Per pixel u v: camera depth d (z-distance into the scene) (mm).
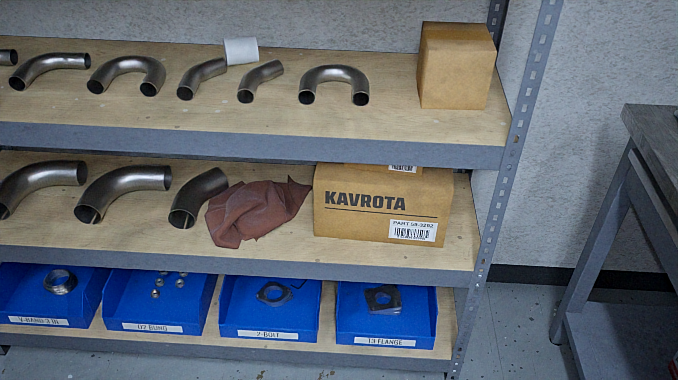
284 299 1922
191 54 1560
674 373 1675
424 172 1513
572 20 1524
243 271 1578
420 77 1390
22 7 1588
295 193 1719
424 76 1332
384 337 1785
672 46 1553
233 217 1582
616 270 2110
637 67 1598
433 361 1795
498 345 1973
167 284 1986
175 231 1618
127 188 1703
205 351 1830
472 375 1884
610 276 2132
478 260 1496
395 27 1564
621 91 1648
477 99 1357
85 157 1865
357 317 1897
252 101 1374
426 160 1304
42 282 1982
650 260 2068
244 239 1586
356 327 1867
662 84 1626
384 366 1827
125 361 1897
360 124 1323
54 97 1384
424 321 1890
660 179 1265
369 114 1355
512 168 1302
